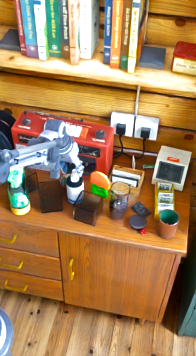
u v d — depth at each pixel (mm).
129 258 1467
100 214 1448
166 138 1589
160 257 1423
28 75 1519
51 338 1902
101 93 1495
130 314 1792
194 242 1875
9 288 1760
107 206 1473
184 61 1171
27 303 2013
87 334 1918
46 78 1509
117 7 1079
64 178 1465
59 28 1173
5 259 1656
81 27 1173
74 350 1868
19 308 1995
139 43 1165
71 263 1529
